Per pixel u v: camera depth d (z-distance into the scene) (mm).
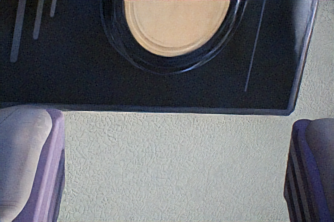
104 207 223
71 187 217
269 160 242
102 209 223
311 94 242
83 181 218
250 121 235
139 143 222
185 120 226
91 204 221
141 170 225
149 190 228
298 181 147
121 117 218
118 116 217
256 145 239
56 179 150
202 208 237
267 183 244
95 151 217
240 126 234
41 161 143
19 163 141
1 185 137
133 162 223
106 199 223
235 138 235
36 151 145
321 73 241
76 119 213
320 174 142
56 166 147
